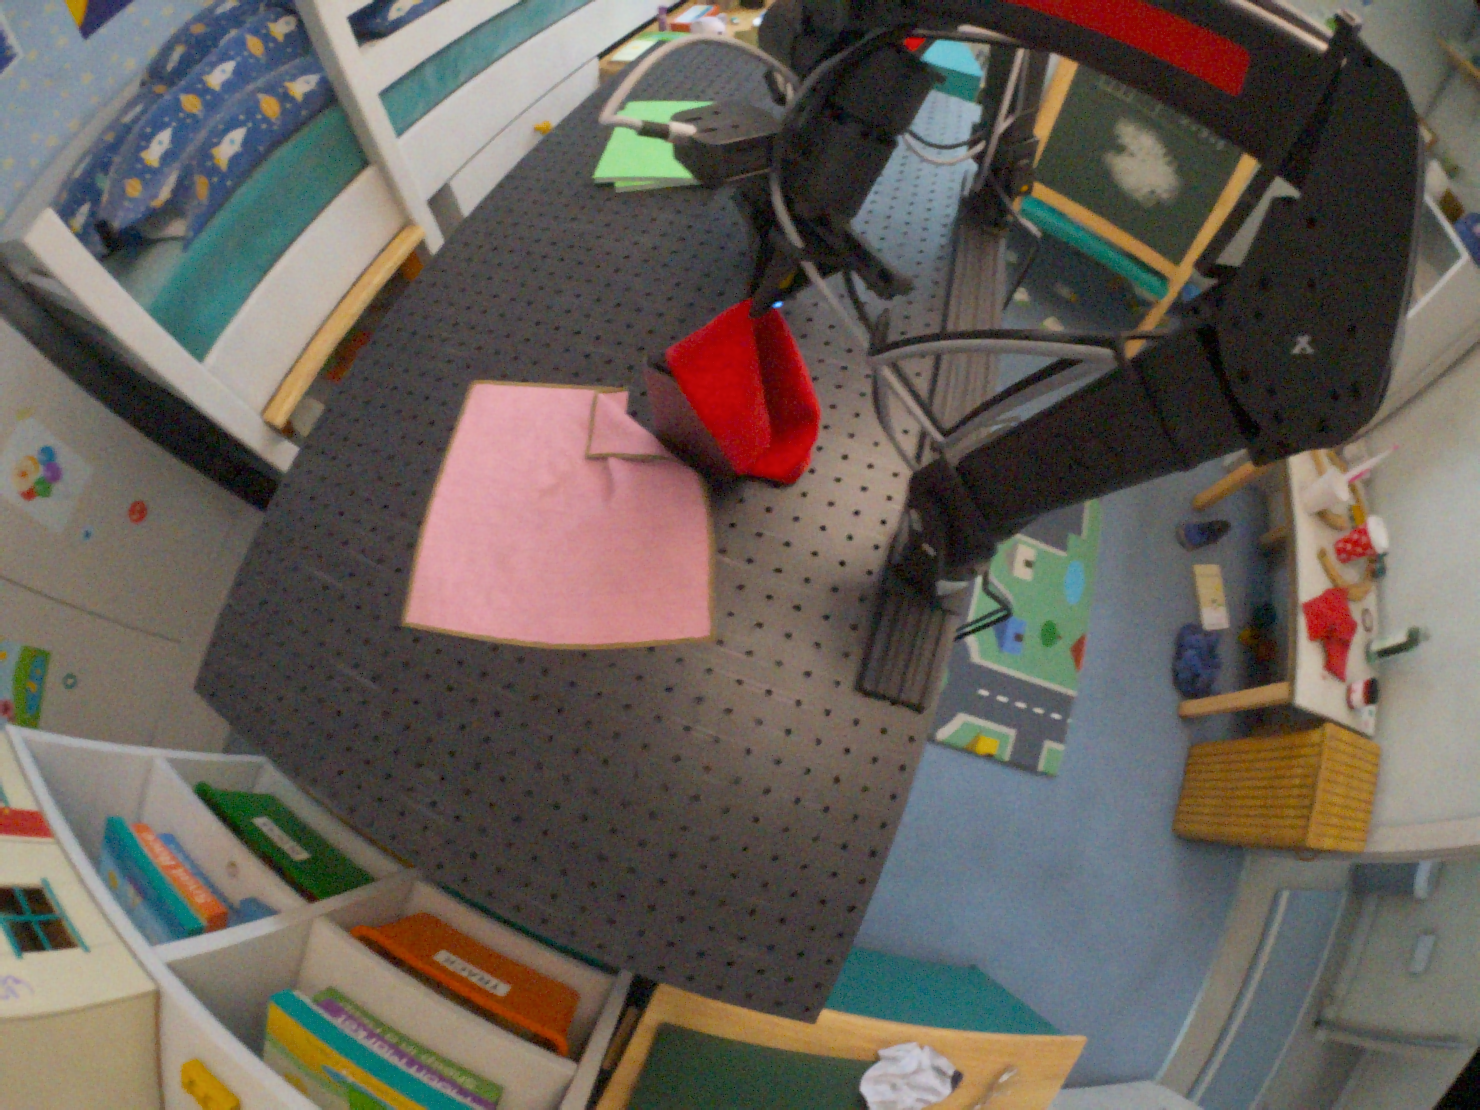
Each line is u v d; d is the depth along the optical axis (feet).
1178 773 3.465
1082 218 3.685
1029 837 3.400
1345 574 2.512
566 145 2.305
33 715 1.543
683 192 2.130
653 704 1.423
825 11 0.634
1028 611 4.009
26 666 1.516
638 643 1.476
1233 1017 2.333
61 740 1.159
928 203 2.131
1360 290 0.203
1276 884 2.873
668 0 3.532
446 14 1.858
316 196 1.901
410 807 1.305
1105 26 0.321
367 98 1.729
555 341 1.839
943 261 1.991
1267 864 2.985
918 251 2.008
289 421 2.882
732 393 1.260
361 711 1.397
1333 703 2.178
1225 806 2.785
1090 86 2.811
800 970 1.160
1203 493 4.191
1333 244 0.211
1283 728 3.066
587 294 1.915
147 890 1.149
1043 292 5.260
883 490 1.633
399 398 1.773
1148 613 3.986
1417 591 1.948
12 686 1.380
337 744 1.358
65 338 2.168
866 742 1.381
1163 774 3.477
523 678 1.444
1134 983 2.789
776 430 1.633
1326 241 0.216
